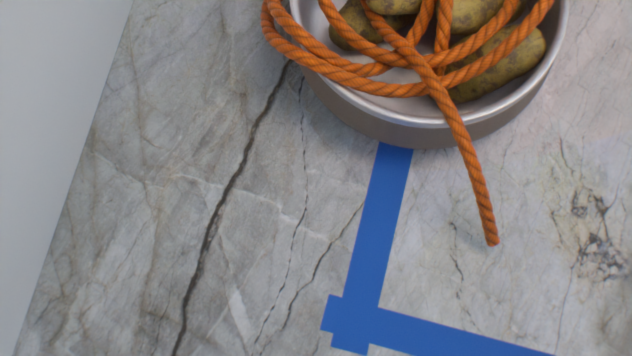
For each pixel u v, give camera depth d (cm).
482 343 97.2
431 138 97.8
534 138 103.6
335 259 99.9
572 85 105.4
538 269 99.4
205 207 101.6
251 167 102.9
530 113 104.5
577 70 105.9
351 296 98.7
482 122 96.6
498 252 100.0
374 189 102.0
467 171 102.6
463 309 98.2
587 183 102.1
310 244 100.3
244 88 105.6
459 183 102.2
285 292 98.9
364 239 100.4
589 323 97.7
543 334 97.4
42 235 97.6
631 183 102.1
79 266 99.8
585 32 107.3
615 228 100.6
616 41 106.9
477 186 95.0
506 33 98.7
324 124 104.3
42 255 98.9
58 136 95.5
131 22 108.0
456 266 99.6
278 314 98.2
